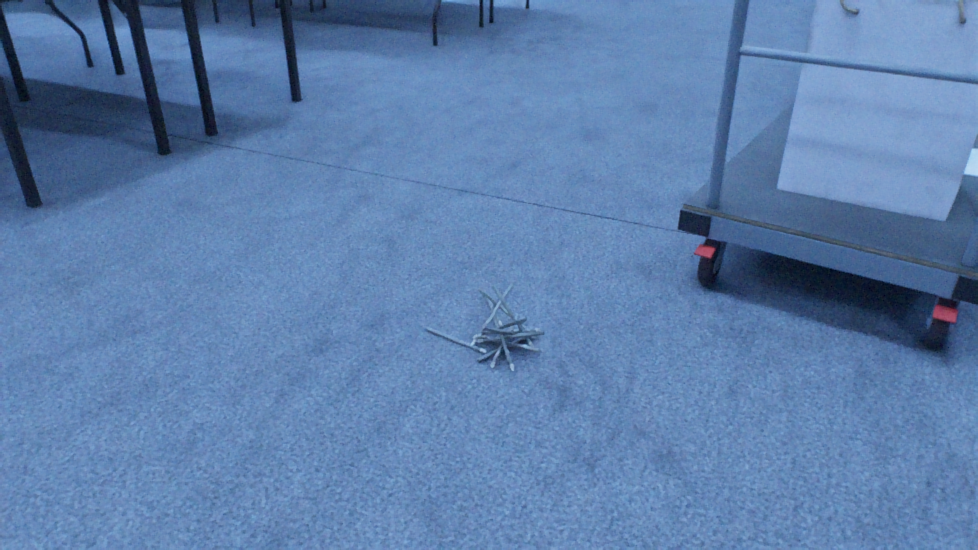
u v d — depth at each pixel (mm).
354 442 1229
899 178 1514
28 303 1621
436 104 2945
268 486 1143
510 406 1309
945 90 1406
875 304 1605
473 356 1442
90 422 1275
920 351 1451
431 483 1147
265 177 2267
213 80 3283
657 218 1997
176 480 1154
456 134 2619
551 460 1190
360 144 2530
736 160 1816
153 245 1866
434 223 1974
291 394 1340
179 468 1177
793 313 1575
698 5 4952
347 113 2843
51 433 1251
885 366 1408
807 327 1527
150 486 1143
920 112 1444
